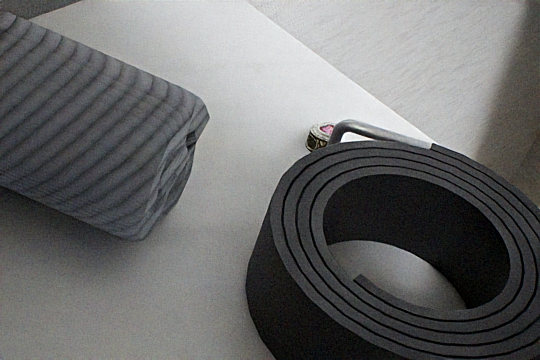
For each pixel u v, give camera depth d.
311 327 0.310
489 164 1.074
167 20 0.440
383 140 0.367
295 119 0.412
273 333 0.326
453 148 0.960
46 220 0.349
